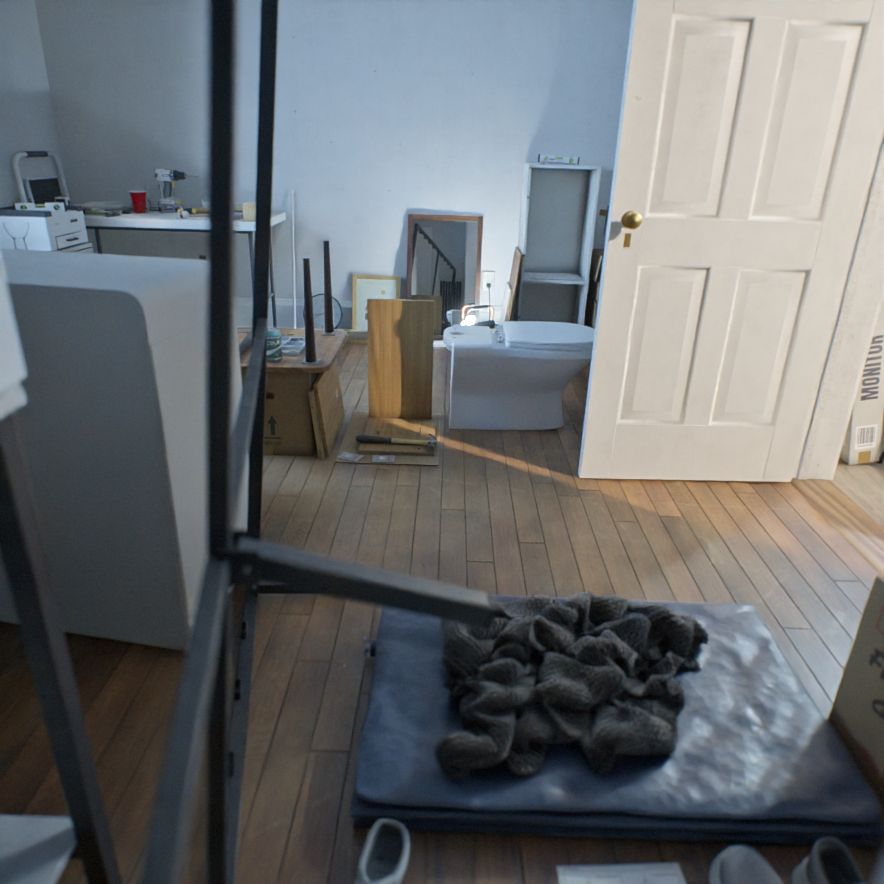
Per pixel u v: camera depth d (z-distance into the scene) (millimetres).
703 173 2173
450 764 1257
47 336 1385
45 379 1426
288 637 1725
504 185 4137
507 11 3784
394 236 4268
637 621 1515
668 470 2577
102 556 1583
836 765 1314
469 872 1180
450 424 3006
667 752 1309
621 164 2155
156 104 4005
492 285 4343
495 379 2916
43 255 1659
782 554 2145
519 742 1286
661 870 1190
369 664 1644
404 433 2900
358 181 4147
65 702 879
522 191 4106
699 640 1566
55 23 3853
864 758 1394
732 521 2328
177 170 4144
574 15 3785
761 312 2350
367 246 4295
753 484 2592
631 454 2549
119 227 3717
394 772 1275
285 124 4032
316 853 1204
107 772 1345
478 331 3000
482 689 1361
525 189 3938
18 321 1385
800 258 2276
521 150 4059
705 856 1218
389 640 1616
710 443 2536
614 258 2268
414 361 2951
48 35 3877
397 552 2096
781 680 1522
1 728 1436
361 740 1351
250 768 1363
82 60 3923
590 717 1387
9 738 1413
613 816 1231
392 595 740
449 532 2212
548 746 1338
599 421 2495
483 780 1270
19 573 799
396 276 4344
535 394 2966
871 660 1381
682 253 2265
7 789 1303
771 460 2566
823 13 2001
